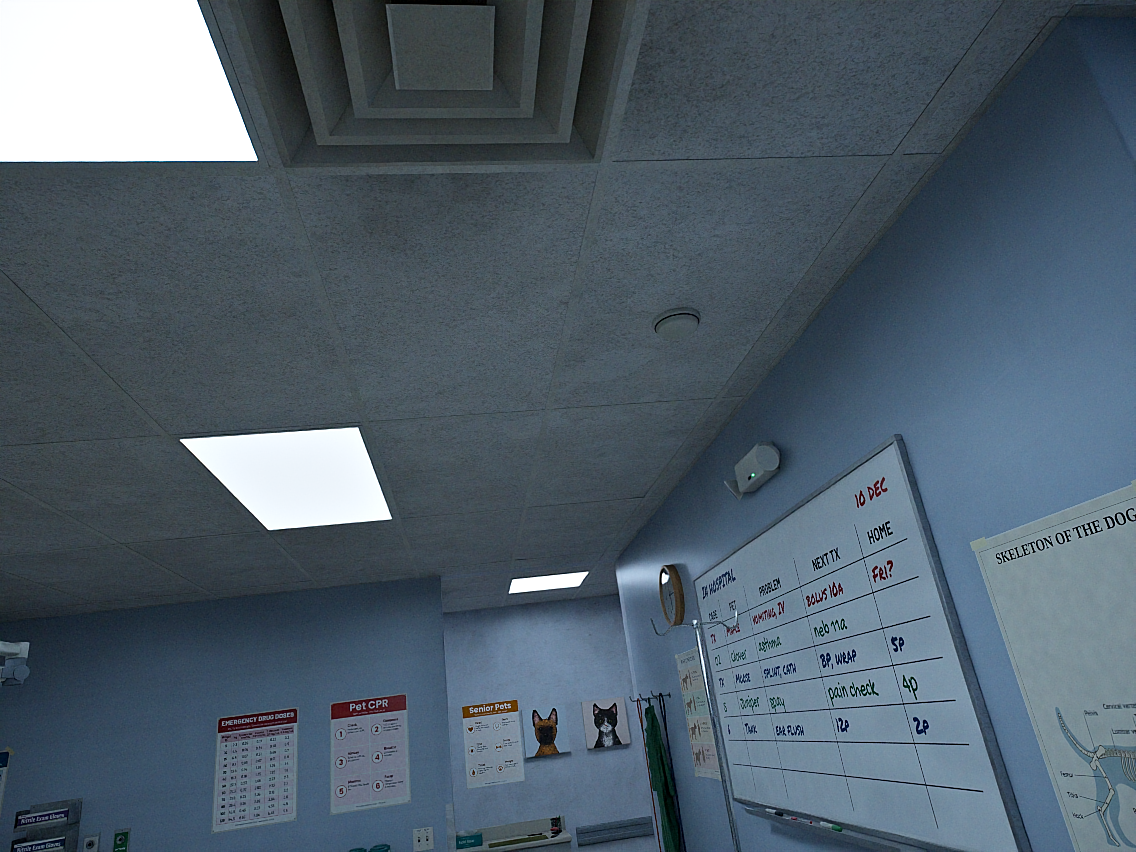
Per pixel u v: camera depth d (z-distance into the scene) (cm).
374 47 117.0
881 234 184.5
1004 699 155.7
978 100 146.4
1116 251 123.1
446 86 121.4
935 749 177.2
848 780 219.1
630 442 303.0
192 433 243.3
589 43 126.8
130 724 450.3
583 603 666.6
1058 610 139.6
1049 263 136.3
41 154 130.5
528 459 306.9
